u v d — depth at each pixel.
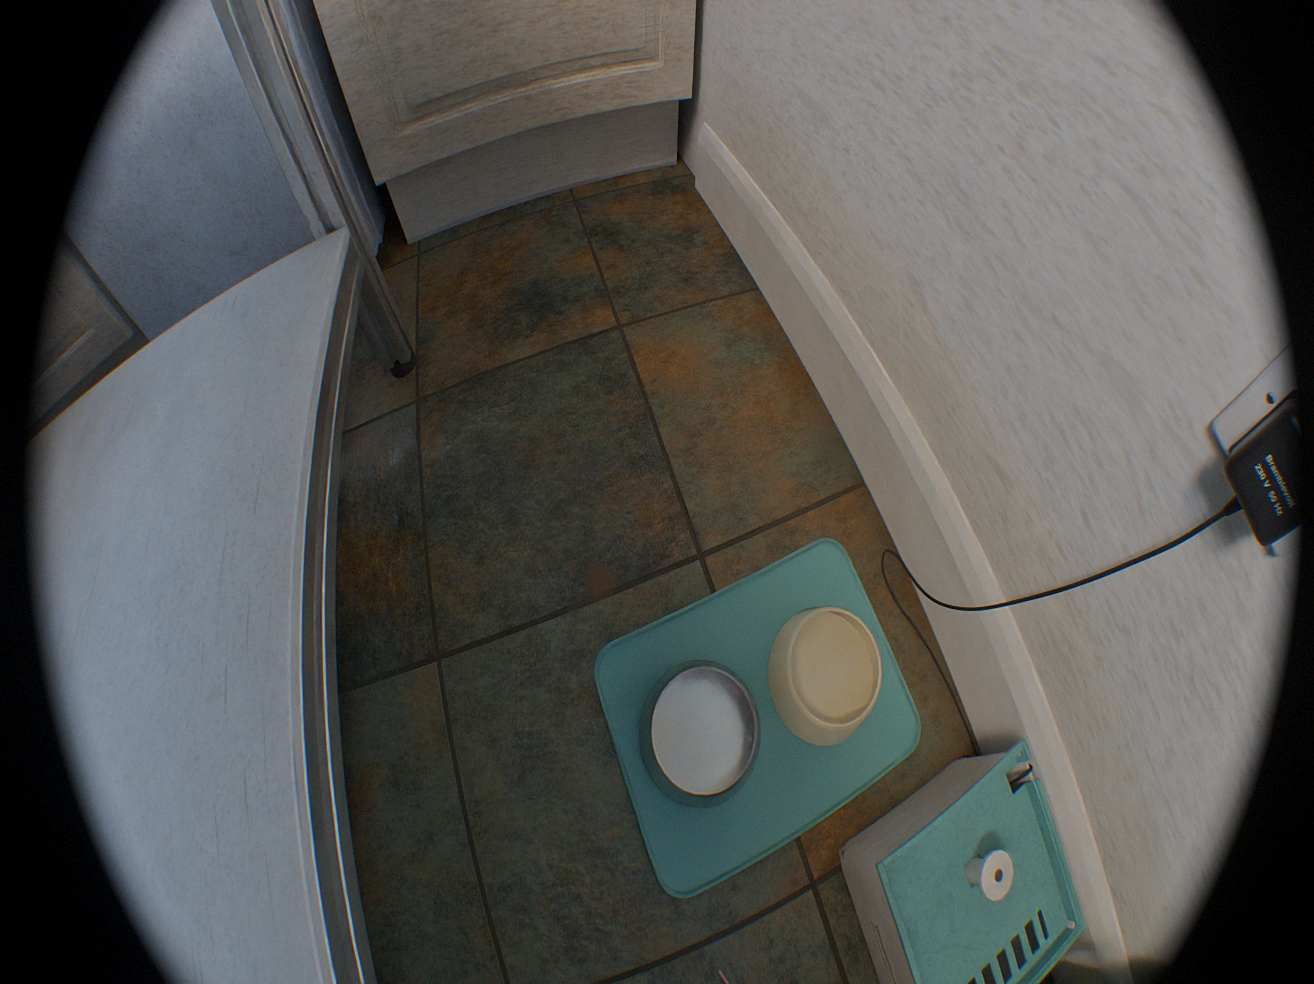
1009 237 0.288
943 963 0.268
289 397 0.326
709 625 0.495
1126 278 0.201
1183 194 0.144
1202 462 0.172
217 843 0.179
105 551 0.254
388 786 0.407
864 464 0.565
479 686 0.460
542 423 0.602
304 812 0.205
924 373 0.435
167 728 0.203
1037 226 0.259
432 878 0.372
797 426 0.607
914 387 0.456
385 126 0.554
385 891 0.359
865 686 0.457
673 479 0.571
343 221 0.429
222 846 0.179
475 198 0.780
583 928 0.363
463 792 0.413
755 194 0.653
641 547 0.532
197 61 0.328
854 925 0.360
